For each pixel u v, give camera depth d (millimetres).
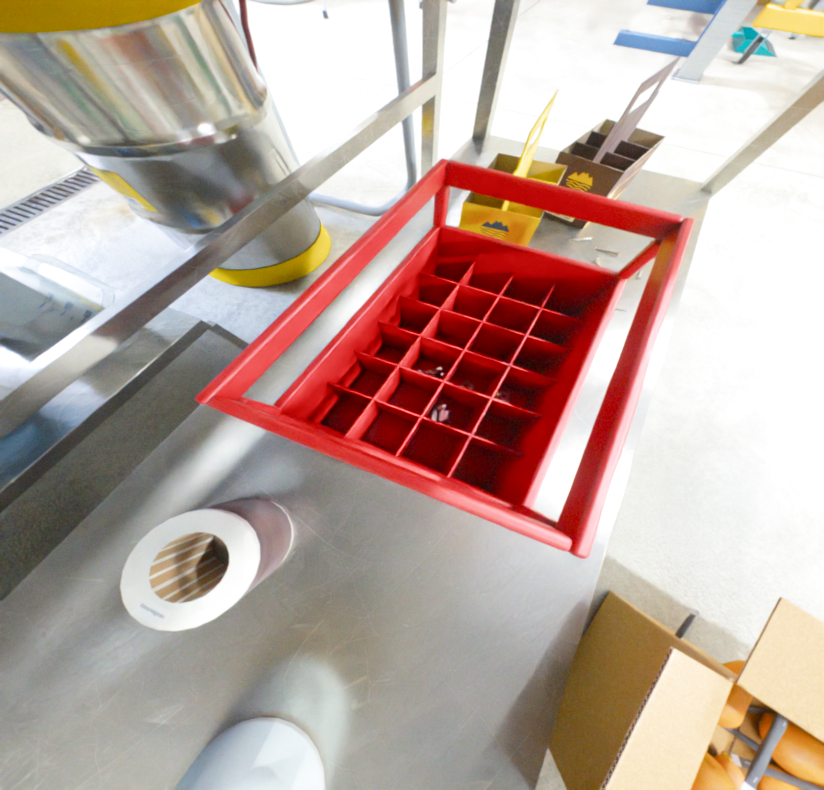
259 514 332
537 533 164
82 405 436
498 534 375
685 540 547
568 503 190
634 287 557
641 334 229
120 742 290
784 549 544
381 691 310
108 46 332
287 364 472
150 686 308
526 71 1357
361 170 1009
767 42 1546
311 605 340
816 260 869
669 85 1327
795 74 1402
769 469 605
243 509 325
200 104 412
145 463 403
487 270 450
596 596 507
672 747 270
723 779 378
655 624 409
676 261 256
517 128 1145
